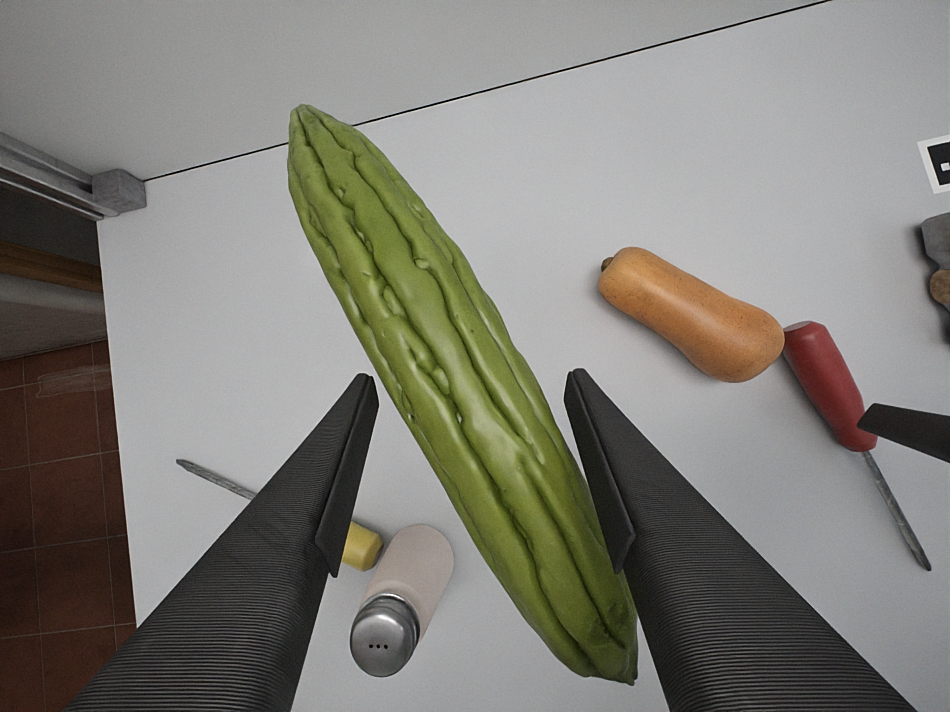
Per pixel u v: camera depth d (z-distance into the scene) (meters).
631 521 0.066
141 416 0.364
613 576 0.088
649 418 0.311
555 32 0.300
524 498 0.085
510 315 0.330
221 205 0.370
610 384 0.316
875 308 0.297
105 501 1.145
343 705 0.323
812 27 0.318
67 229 0.846
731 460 0.302
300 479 0.073
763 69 0.320
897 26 0.310
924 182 0.300
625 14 0.296
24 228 0.767
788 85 0.317
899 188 0.301
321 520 0.067
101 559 1.134
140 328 0.371
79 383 1.184
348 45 0.279
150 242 0.377
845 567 0.287
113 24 0.237
